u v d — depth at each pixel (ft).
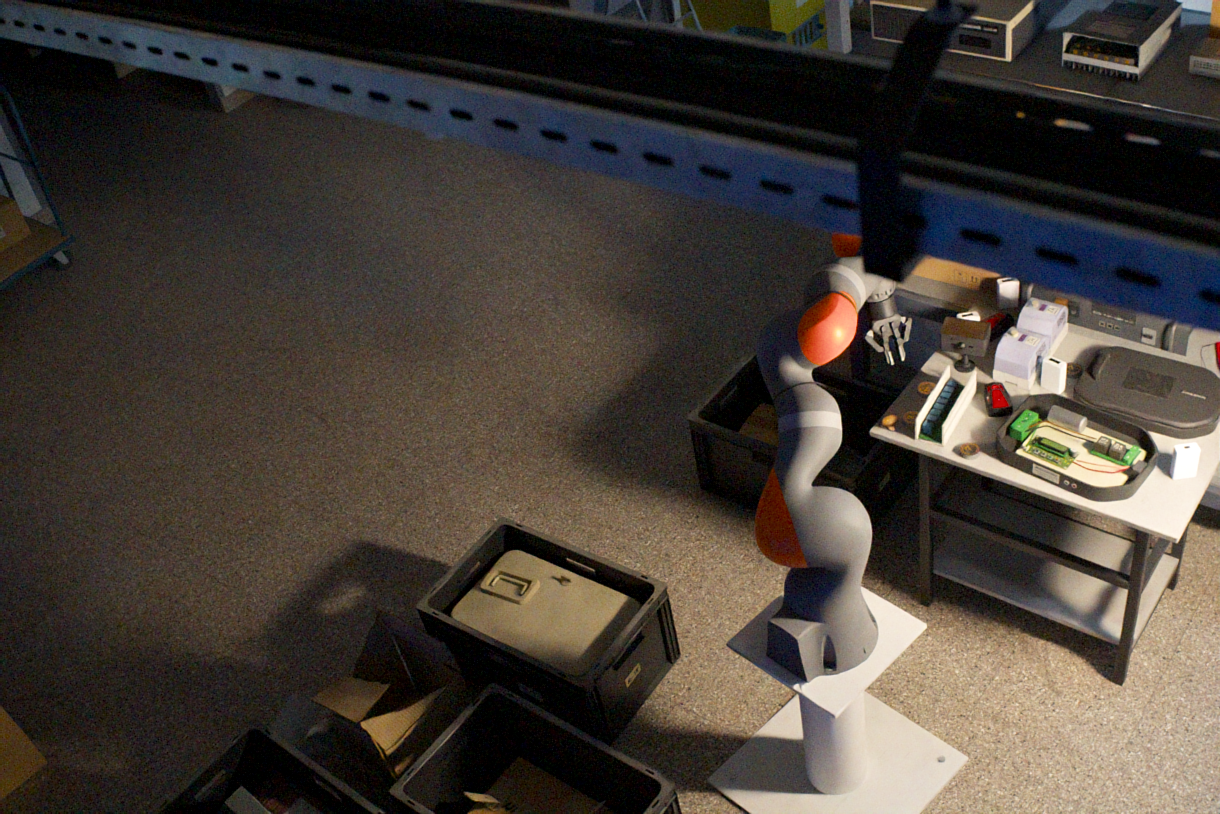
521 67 3.633
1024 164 2.795
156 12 4.622
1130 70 9.753
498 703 10.823
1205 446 9.726
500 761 11.180
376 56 3.833
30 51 28.195
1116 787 10.168
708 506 13.503
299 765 10.610
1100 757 10.412
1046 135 2.764
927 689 11.261
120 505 15.130
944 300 12.018
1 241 19.604
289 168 21.297
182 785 10.460
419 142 21.195
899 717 11.039
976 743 10.742
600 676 10.828
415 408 15.628
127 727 12.413
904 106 2.488
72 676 13.068
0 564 14.652
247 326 17.709
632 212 18.320
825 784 10.491
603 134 3.047
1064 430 10.059
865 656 9.293
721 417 13.479
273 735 10.732
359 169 20.811
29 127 24.972
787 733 11.113
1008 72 10.193
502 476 14.405
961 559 11.758
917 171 2.834
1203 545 11.943
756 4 18.759
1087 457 9.787
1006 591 11.377
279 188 20.791
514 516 13.872
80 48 4.492
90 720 12.556
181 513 14.827
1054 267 2.462
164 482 15.330
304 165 21.284
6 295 19.683
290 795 10.815
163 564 14.192
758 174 2.812
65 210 21.653
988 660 11.384
